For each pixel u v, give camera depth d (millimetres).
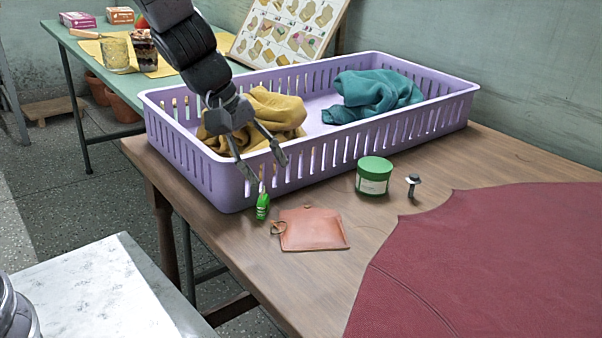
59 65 3072
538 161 980
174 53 509
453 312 586
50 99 2948
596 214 804
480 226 753
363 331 551
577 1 922
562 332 569
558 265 679
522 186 874
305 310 581
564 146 1018
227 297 1659
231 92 560
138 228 1980
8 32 2820
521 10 1011
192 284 1466
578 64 951
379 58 1283
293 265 653
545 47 993
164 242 1073
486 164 956
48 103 2890
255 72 1071
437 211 789
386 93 1003
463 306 596
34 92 3042
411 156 970
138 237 1927
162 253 1091
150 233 1954
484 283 636
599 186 890
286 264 654
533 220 777
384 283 625
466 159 971
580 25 929
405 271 648
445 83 1134
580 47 940
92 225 1982
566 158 1022
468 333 558
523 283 641
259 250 678
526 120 1070
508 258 686
